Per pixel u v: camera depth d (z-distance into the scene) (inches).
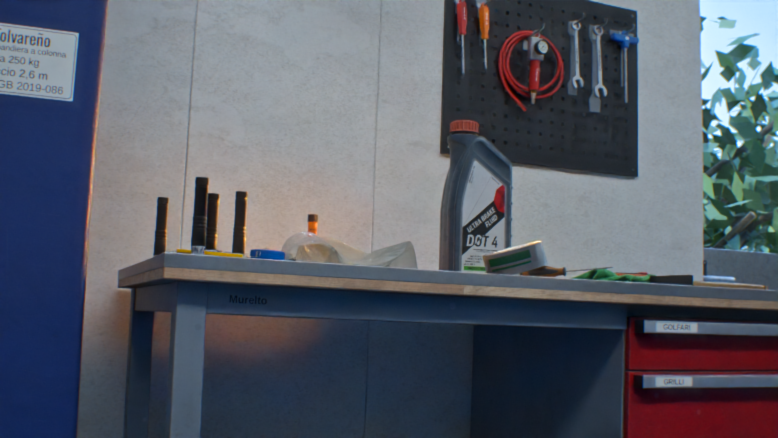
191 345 57.13
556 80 102.92
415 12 97.63
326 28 93.61
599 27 104.67
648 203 106.87
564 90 103.20
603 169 104.21
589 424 73.29
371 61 95.15
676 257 107.72
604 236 104.06
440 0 98.91
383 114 95.10
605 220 104.32
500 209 78.66
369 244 93.18
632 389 69.24
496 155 78.97
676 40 110.89
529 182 100.95
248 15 90.60
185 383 56.76
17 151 62.74
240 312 58.70
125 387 82.87
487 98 99.31
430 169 96.54
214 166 87.93
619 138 105.48
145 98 86.02
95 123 65.06
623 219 105.29
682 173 109.24
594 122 104.35
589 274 76.83
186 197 86.64
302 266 58.65
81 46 65.05
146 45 86.50
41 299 62.45
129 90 85.52
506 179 79.29
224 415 86.04
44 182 63.25
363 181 93.57
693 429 71.13
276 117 90.72
